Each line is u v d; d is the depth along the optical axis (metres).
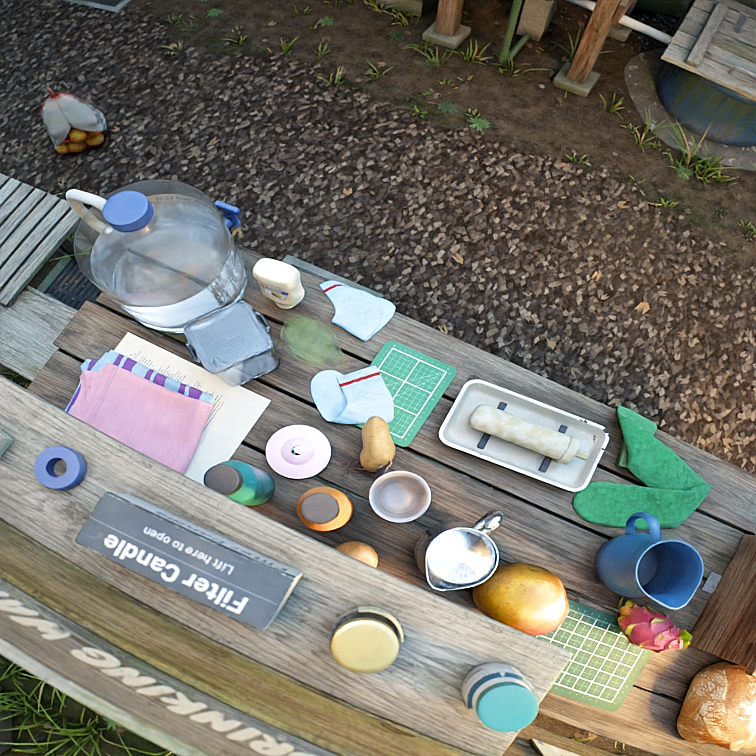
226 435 1.078
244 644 0.607
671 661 0.978
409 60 2.279
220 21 2.344
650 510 1.039
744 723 0.855
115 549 0.569
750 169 2.171
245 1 2.379
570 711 0.955
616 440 1.083
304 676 0.599
